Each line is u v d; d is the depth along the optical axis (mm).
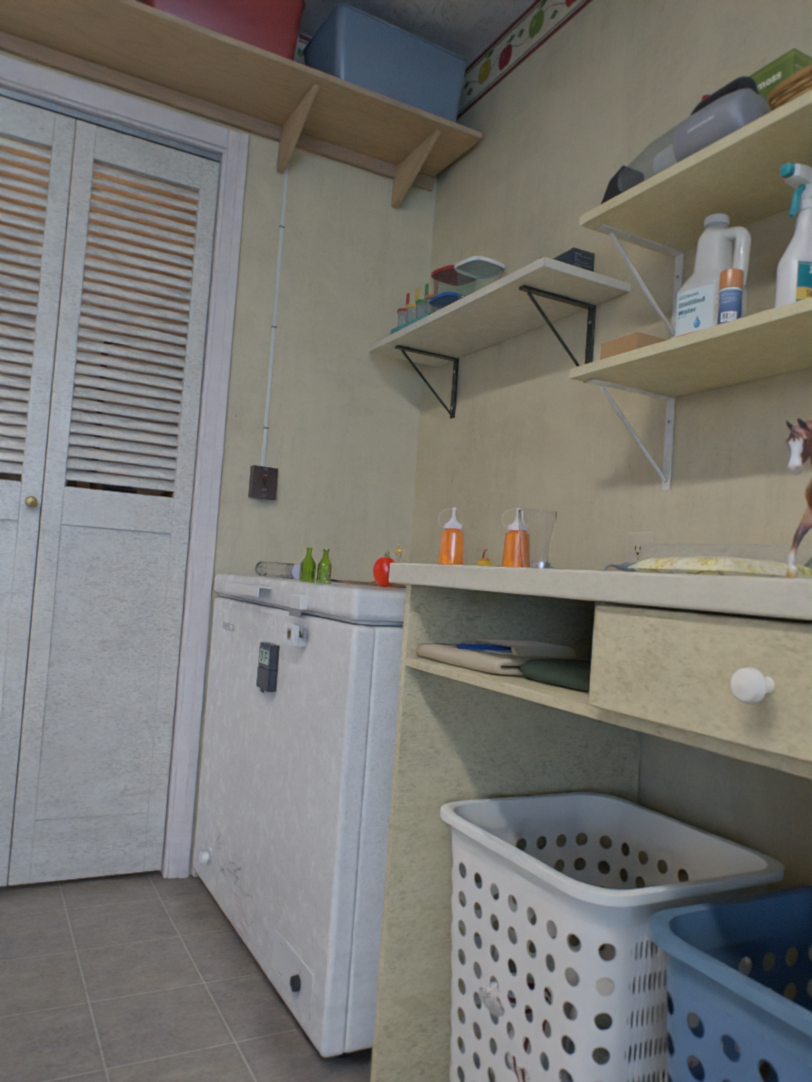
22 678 2081
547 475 1992
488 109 2383
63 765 2134
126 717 2209
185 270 2292
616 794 1595
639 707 869
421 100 2287
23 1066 1372
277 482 2383
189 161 2280
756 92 1292
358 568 2505
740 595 752
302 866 1533
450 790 1418
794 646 712
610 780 1588
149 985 1662
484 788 1451
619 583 894
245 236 2338
